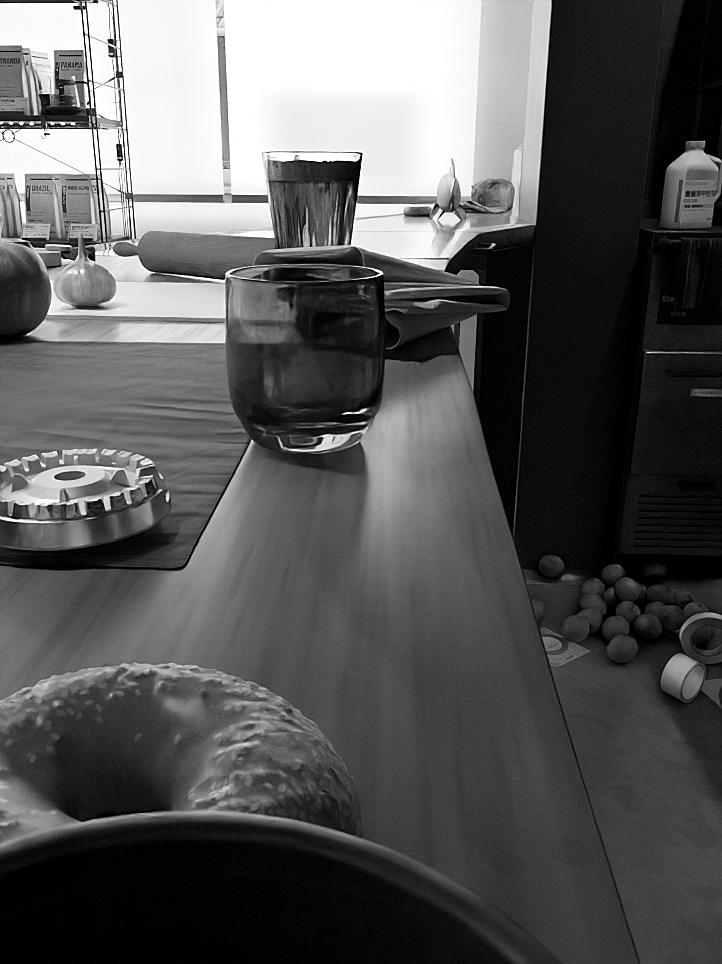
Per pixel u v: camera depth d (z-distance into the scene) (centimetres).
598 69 207.7
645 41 205.3
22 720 17.6
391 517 35.7
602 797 160.9
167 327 77.1
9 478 34.7
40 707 17.9
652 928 133.3
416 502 37.3
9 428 47.1
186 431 46.8
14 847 8.3
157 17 304.3
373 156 316.6
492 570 31.0
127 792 17.8
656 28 204.3
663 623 212.1
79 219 297.3
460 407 52.0
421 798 19.8
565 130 212.5
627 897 138.9
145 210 333.0
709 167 213.1
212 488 38.5
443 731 22.2
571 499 244.3
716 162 217.6
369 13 301.2
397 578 30.4
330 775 16.6
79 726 17.8
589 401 234.7
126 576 30.4
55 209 305.1
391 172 318.2
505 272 207.0
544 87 210.7
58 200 307.2
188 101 313.0
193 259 106.5
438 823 19.1
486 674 24.7
